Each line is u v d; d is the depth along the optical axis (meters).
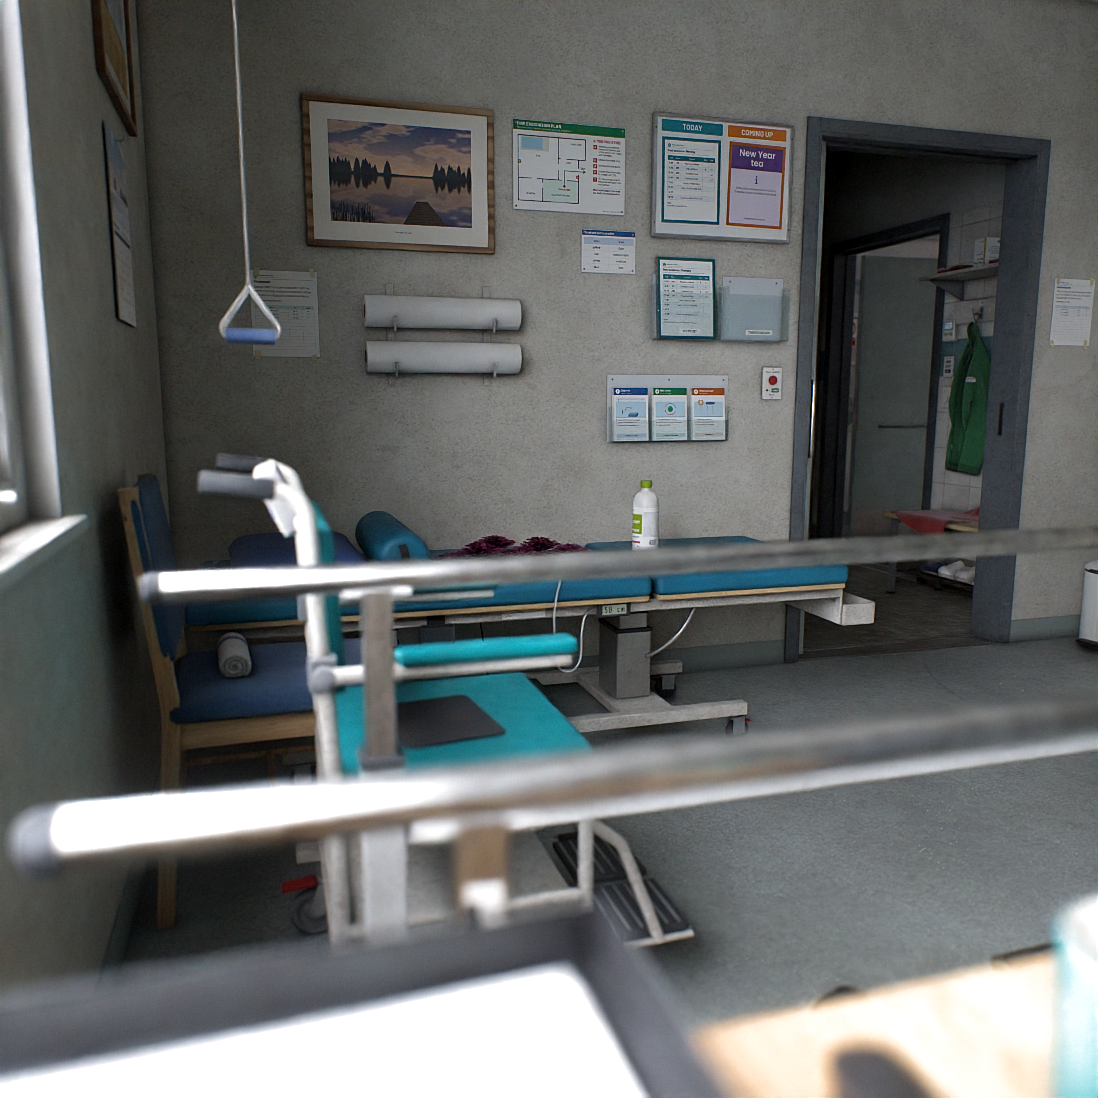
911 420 6.557
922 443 6.618
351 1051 0.360
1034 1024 0.518
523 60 3.164
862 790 2.587
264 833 0.579
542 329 3.329
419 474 3.281
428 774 0.618
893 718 0.725
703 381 3.538
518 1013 0.380
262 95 2.948
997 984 0.553
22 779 1.185
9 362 1.387
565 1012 0.380
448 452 3.299
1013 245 3.946
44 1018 0.351
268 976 0.374
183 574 1.121
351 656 2.169
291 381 3.108
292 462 3.150
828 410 6.344
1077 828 2.357
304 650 2.209
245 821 0.576
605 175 3.304
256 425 3.098
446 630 2.528
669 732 3.038
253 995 0.374
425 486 3.294
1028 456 4.041
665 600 2.754
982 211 4.915
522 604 2.580
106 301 2.011
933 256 9.424
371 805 0.598
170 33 2.848
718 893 2.048
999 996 0.542
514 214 3.236
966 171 5.017
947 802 2.510
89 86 1.929
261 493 1.281
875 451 6.498
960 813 2.443
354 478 3.218
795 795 2.554
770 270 3.550
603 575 1.274
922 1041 0.504
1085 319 4.012
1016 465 4.014
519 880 1.706
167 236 2.932
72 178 1.701
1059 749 1.559
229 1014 0.372
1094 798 2.534
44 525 1.376
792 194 3.528
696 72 3.346
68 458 1.551
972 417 4.918
